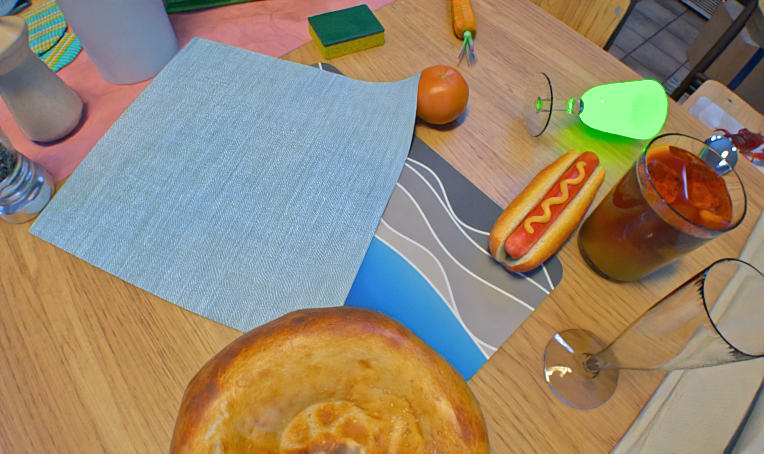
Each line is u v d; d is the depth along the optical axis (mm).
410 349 281
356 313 292
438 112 404
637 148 439
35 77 345
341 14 484
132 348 308
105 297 326
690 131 460
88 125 413
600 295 352
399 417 272
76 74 451
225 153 397
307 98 439
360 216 370
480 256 361
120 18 375
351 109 433
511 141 432
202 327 320
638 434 295
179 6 506
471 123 441
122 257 342
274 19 510
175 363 305
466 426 258
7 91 335
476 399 279
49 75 362
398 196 387
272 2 528
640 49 1726
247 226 361
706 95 813
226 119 419
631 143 442
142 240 351
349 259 351
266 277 339
